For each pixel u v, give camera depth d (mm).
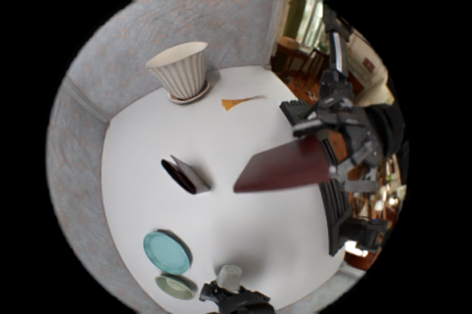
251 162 158
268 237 207
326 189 209
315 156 77
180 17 113
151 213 223
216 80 364
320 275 119
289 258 179
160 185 247
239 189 122
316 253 170
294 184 77
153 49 191
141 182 248
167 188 245
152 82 320
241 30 218
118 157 271
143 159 269
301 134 115
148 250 172
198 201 237
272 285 144
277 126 297
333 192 217
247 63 391
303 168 77
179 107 323
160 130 297
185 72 200
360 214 346
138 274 130
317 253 169
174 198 238
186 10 92
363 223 86
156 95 353
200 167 262
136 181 248
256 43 285
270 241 203
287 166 95
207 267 179
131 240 185
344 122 68
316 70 1712
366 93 781
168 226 215
